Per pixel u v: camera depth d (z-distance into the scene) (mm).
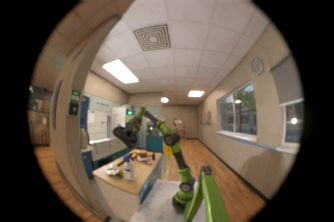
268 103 645
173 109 6723
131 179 441
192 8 473
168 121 6650
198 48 1251
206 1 303
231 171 1361
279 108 404
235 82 1621
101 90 2220
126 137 586
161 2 418
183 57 1579
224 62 1468
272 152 406
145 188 451
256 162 691
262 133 746
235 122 1860
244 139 1203
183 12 564
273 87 494
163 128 482
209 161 2268
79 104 413
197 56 1486
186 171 367
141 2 386
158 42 1166
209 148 3358
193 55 1475
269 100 618
